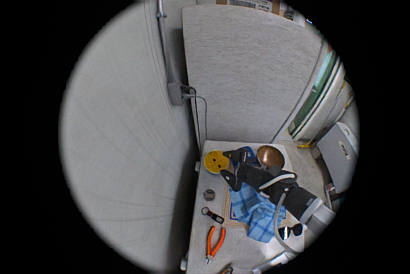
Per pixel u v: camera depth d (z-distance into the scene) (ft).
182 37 1.259
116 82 0.445
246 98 1.409
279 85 1.156
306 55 0.725
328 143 3.077
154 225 0.832
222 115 1.717
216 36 0.824
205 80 1.263
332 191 2.300
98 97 0.343
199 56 1.020
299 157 4.364
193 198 3.314
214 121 1.846
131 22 0.342
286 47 0.752
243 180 0.828
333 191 2.239
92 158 0.325
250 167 0.836
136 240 0.484
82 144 0.268
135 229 0.531
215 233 0.867
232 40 0.840
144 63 0.657
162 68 0.952
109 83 0.395
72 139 0.210
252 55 0.937
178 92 1.178
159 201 1.036
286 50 0.780
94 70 0.268
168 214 1.245
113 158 0.479
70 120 0.195
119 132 0.533
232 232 0.865
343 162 2.007
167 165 1.310
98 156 0.367
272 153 1.466
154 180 0.972
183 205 2.072
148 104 0.831
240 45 0.871
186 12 0.610
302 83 1.033
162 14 0.525
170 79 1.111
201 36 0.833
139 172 0.738
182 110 1.814
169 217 1.266
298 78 0.999
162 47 0.839
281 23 0.552
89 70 0.238
